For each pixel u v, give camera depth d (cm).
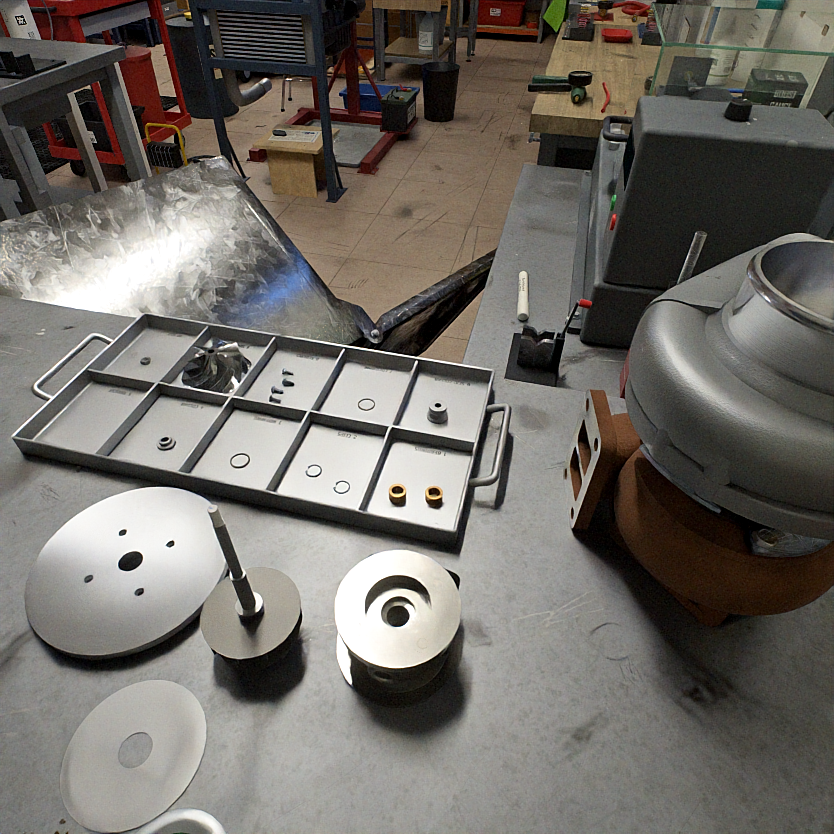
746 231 70.2
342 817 34.2
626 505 41.9
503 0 627.0
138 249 105.1
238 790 35.2
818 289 35.1
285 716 38.3
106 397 60.4
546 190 127.2
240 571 35.8
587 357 83.4
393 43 508.8
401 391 61.7
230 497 51.2
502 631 42.7
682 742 37.4
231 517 49.9
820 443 28.0
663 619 43.6
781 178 65.4
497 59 554.5
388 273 257.4
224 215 115.3
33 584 43.4
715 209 69.4
